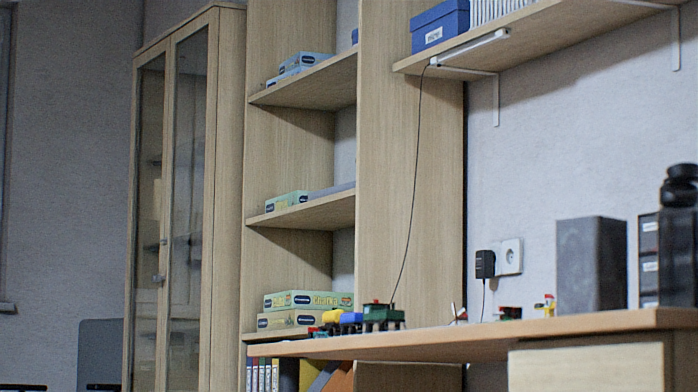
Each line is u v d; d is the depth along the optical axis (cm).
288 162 468.1
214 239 458.8
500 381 382.4
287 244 464.6
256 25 469.0
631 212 338.0
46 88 650.2
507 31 348.9
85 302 646.4
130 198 529.9
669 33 330.3
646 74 336.8
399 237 392.9
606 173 347.8
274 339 447.0
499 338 266.7
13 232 636.8
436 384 392.4
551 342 255.7
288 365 363.3
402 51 399.8
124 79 665.7
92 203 652.9
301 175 469.4
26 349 633.2
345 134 468.8
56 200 646.3
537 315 369.3
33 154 644.4
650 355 231.1
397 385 387.5
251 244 459.6
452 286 397.8
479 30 356.2
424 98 401.0
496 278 387.8
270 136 466.5
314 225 457.1
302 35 475.3
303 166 470.1
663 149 329.3
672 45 328.3
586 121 356.6
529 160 377.8
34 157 644.4
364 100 393.3
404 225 393.9
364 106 393.1
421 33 388.1
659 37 333.5
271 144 466.3
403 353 335.5
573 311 267.1
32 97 647.1
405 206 394.7
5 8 659.6
